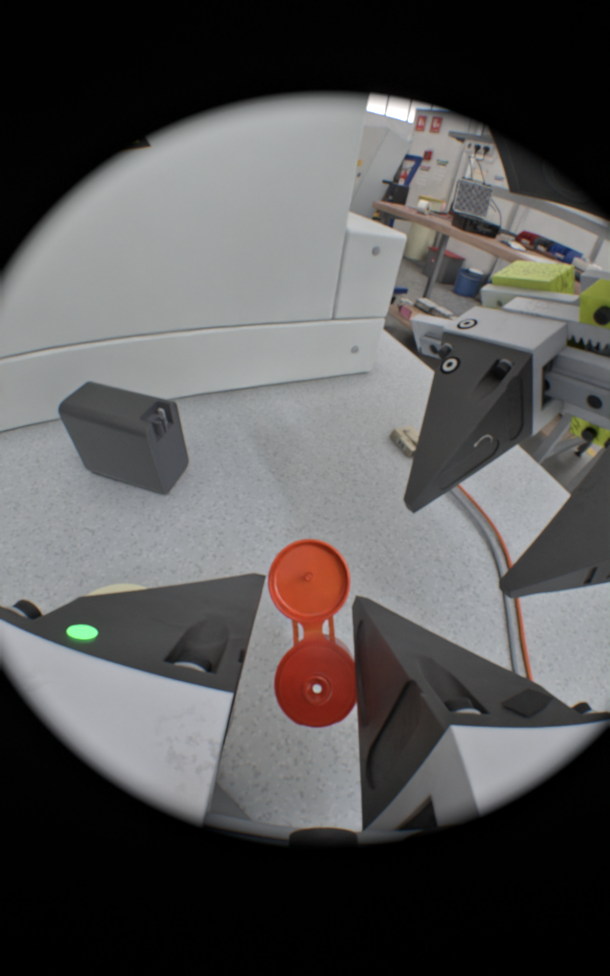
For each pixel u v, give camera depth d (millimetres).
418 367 380
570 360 108
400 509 229
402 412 312
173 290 215
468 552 213
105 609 53
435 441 115
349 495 231
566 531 78
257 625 164
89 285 188
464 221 1497
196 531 195
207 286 223
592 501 76
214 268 217
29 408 222
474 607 186
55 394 225
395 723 58
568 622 186
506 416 113
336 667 88
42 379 213
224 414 272
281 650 157
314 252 238
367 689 76
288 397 302
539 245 1644
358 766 127
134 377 246
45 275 171
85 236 168
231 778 118
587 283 102
